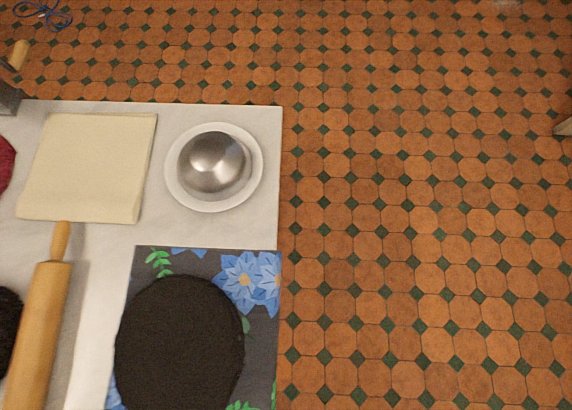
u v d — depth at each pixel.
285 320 1.321
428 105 1.654
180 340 0.434
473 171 1.527
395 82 1.705
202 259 0.561
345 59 1.762
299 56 1.775
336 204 1.484
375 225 1.448
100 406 0.490
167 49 1.808
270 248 0.566
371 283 1.364
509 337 1.284
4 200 0.605
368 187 1.509
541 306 1.321
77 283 0.552
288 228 1.450
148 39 1.835
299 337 1.299
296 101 1.677
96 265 0.561
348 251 1.411
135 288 0.546
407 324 1.307
